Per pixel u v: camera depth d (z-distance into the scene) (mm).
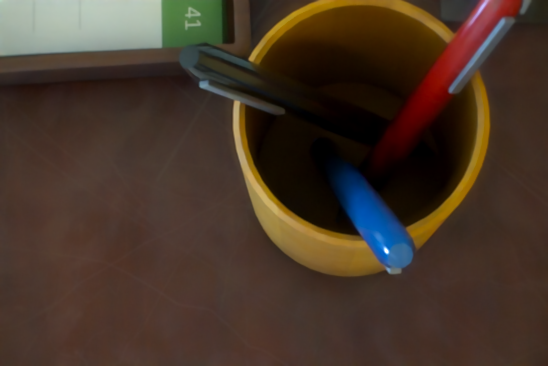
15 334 422
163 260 425
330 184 360
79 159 431
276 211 330
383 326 420
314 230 329
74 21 430
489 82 432
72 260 425
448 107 379
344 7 341
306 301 421
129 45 428
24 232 427
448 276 422
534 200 425
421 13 337
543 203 425
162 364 419
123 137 432
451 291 421
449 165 400
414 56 372
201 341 420
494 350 417
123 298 423
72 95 434
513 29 435
